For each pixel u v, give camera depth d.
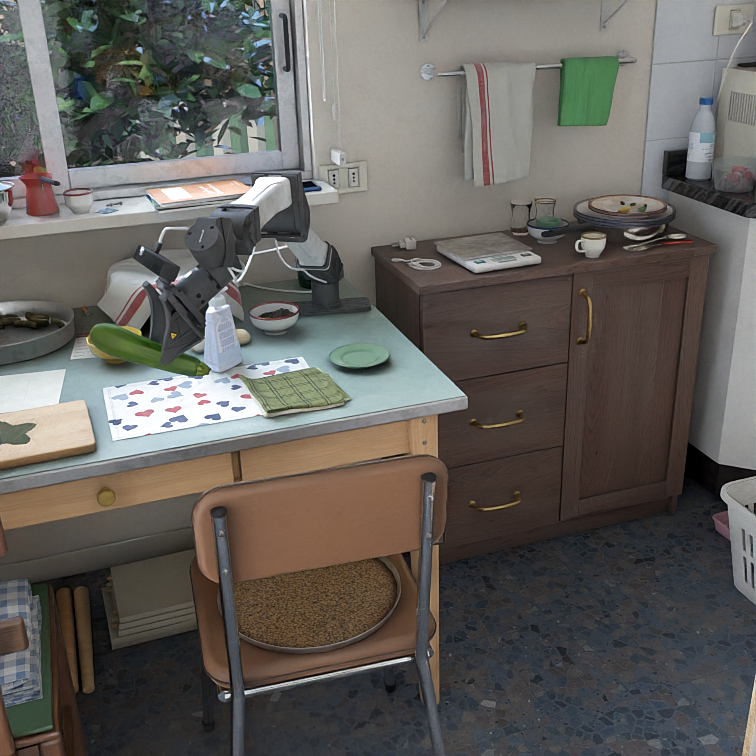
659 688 2.081
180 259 2.184
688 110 2.617
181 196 2.155
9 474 1.506
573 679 2.115
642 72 2.535
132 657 2.223
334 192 2.239
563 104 2.397
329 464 1.753
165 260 1.480
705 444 2.715
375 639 1.553
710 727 1.974
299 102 2.301
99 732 2.009
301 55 2.252
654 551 2.553
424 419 1.763
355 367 1.822
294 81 2.314
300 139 2.349
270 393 1.734
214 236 1.503
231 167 2.333
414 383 1.781
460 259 2.263
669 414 2.561
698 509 2.737
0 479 1.496
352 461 1.767
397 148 2.389
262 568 1.370
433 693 1.573
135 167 2.258
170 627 2.279
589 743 1.943
